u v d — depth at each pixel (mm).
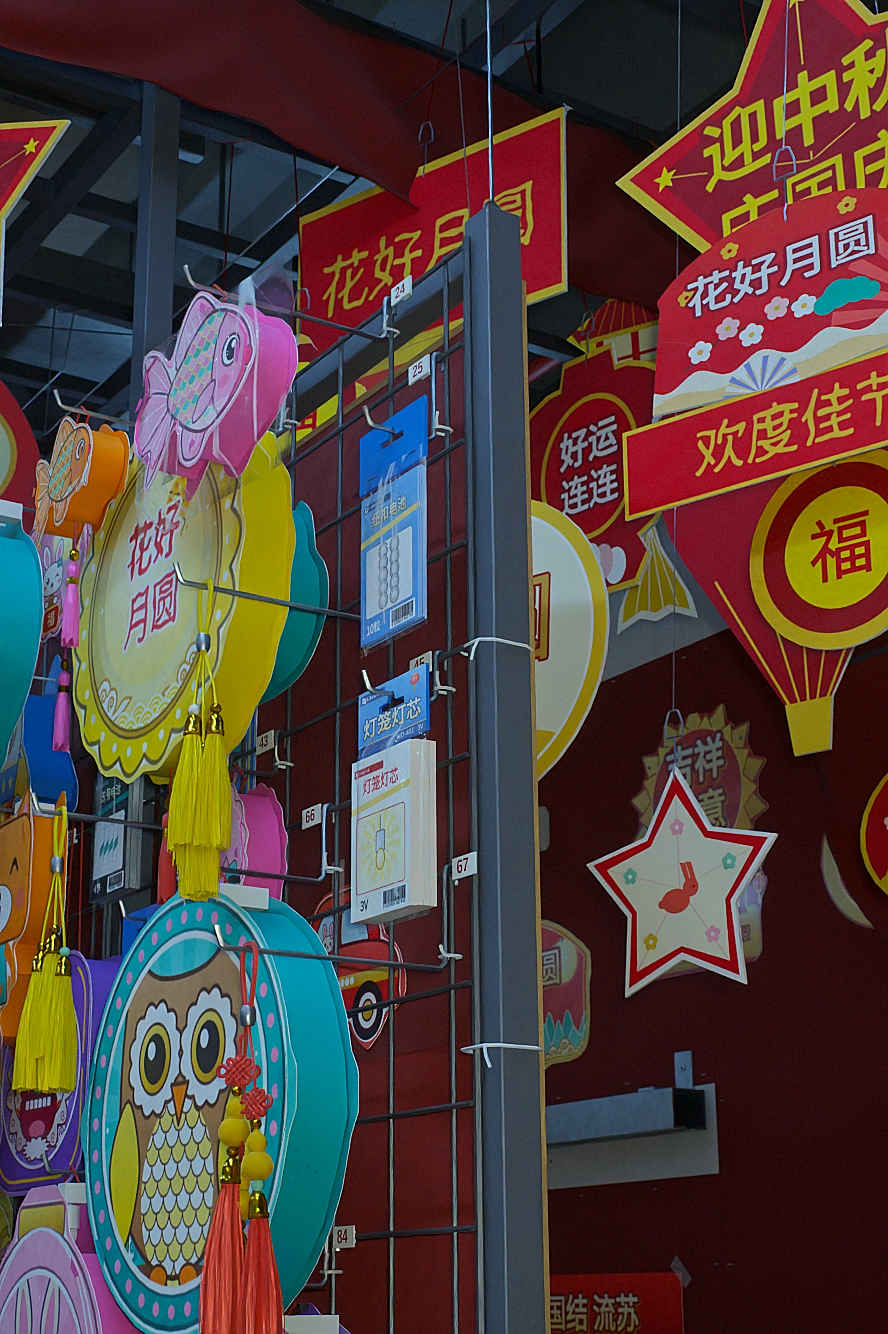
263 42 2023
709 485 1540
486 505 1363
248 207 4642
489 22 1497
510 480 1372
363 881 1305
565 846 3506
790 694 1817
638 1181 3192
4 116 3431
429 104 2109
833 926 2915
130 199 3687
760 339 1539
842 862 2808
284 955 1223
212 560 1430
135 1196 1362
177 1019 1355
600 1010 3347
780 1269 2893
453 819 1324
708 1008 3118
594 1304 3232
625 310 2437
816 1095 2889
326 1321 1295
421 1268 1332
